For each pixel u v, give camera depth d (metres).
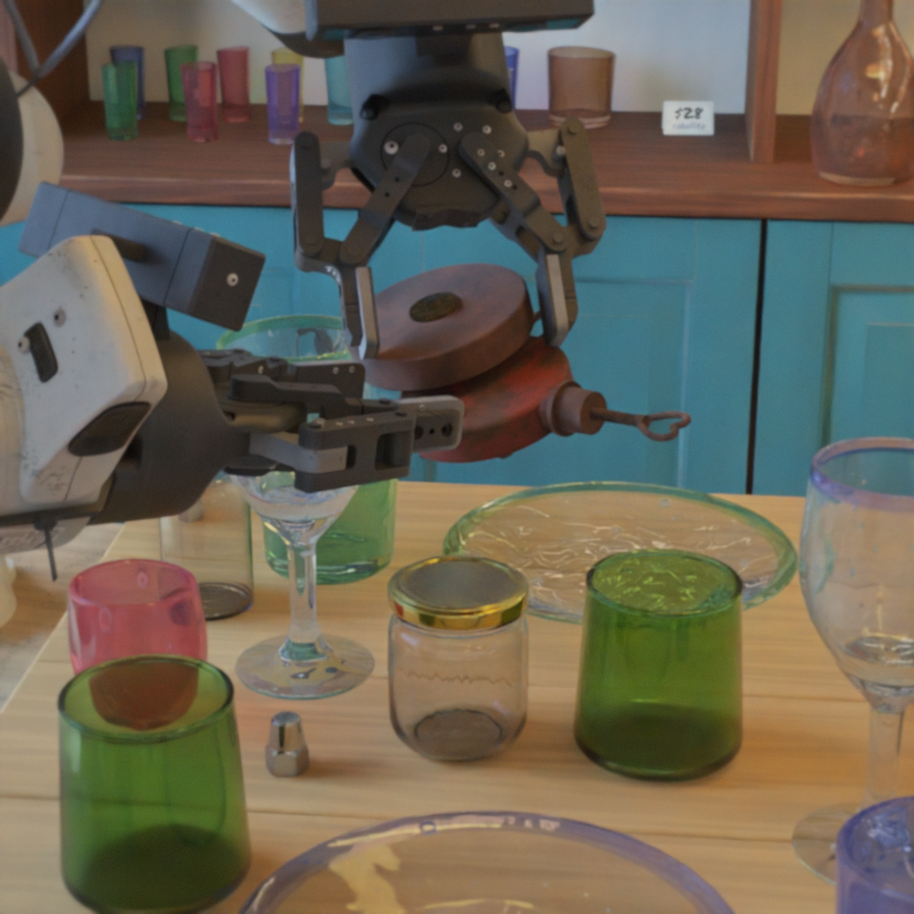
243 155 2.327
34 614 1.433
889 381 2.227
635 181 2.202
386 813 0.933
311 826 0.922
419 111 0.912
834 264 2.184
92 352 0.673
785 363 2.231
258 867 0.891
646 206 2.173
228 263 0.703
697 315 2.222
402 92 0.899
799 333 2.217
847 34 2.501
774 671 1.066
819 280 2.192
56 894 0.871
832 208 2.152
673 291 2.223
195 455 0.746
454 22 0.854
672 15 2.516
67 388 0.679
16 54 2.334
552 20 0.864
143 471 0.734
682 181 2.202
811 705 1.031
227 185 2.217
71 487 0.702
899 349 2.212
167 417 0.736
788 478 2.280
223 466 0.758
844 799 0.944
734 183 2.192
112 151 2.349
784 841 0.913
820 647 1.093
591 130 2.454
